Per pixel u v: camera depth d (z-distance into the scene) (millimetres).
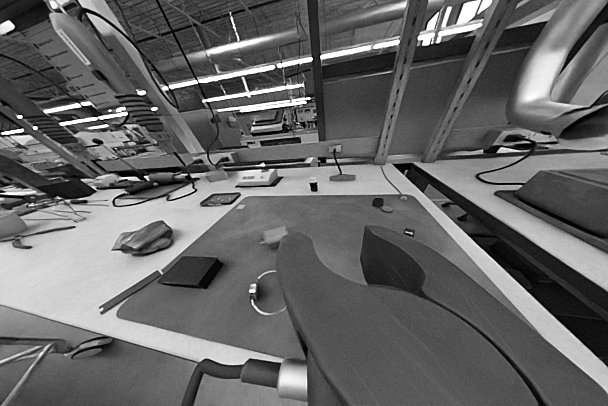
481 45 369
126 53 554
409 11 350
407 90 517
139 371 712
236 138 4312
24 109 283
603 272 186
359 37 8502
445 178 460
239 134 4440
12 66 7087
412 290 78
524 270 649
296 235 119
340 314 52
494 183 384
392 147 663
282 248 99
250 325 177
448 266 70
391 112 497
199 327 181
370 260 122
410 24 363
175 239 342
